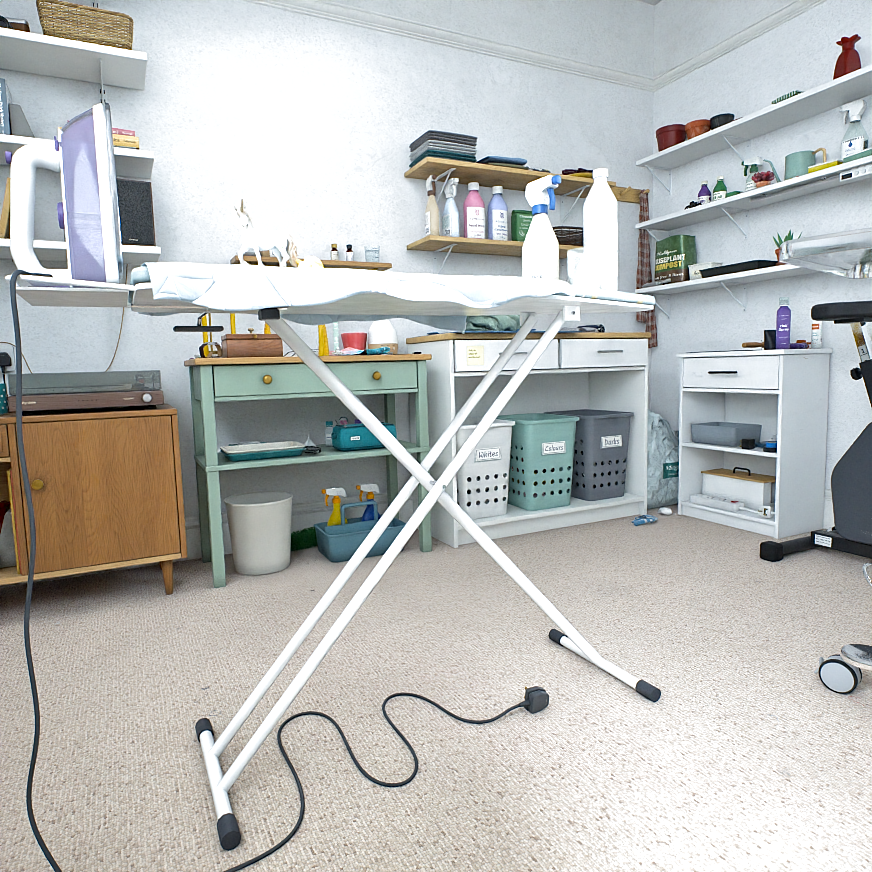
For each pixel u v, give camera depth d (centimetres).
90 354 229.6
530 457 272.7
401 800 107.4
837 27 250.8
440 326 148.7
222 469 213.1
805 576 210.9
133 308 111.2
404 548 256.7
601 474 298.5
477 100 290.3
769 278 280.4
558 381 319.9
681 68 316.0
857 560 225.8
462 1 283.1
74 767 119.0
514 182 289.7
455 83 284.8
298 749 122.7
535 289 111.2
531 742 122.8
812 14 259.2
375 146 270.7
